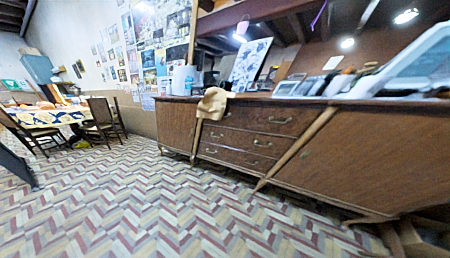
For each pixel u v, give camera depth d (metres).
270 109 0.754
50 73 3.676
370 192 0.660
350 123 0.574
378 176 0.610
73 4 1.817
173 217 0.953
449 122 0.436
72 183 1.322
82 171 1.523
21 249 0.765
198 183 1.306
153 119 2.161
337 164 0.678
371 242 0.785
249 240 0.801
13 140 2.558
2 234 0.848
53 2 2.065
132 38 1.530
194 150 1.319
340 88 0.687
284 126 0.758
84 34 2.034
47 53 3.394
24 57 3.311
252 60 0.926
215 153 1.205
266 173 1.021
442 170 0.496
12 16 3.078
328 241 0.792
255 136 0.893
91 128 1.818
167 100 1.151
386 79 0.491
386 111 0.500
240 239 0.807
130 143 2.353
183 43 1.217
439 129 0.453
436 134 0.462
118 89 2.303
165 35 1.277
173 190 1.215
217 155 1.203
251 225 0.891
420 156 0.508
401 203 0.616
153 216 0.962
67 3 1.880
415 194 0.573
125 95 2.273
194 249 0.757
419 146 0.497
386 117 0.507
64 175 1.452
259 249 0.755
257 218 0.940
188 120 1.140
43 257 0.727
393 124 0.506
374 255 0.679
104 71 2.259
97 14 1.654
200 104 0.924
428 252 0.651
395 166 0.561
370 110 0.522
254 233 0.840
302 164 0.782
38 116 1.421
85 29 1.954
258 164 0.997
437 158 0.488
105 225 0.900
